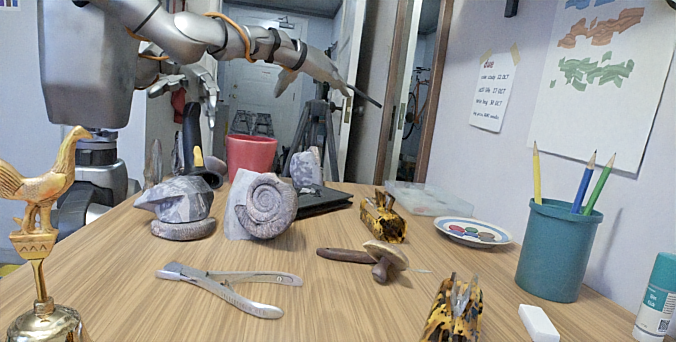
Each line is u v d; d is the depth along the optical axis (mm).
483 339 294
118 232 415
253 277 339
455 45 893
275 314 285
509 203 632
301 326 284
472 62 803
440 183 914
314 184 709
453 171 851
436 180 939
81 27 558
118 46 600
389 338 282
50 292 279
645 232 384
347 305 324
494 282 409
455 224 597
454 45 899
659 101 380
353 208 656
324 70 743
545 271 375
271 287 339
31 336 166
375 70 1692
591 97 471
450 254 483
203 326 267
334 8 4830
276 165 4725
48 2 534
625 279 402
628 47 421
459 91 854
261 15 4895
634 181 403
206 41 564
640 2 408
